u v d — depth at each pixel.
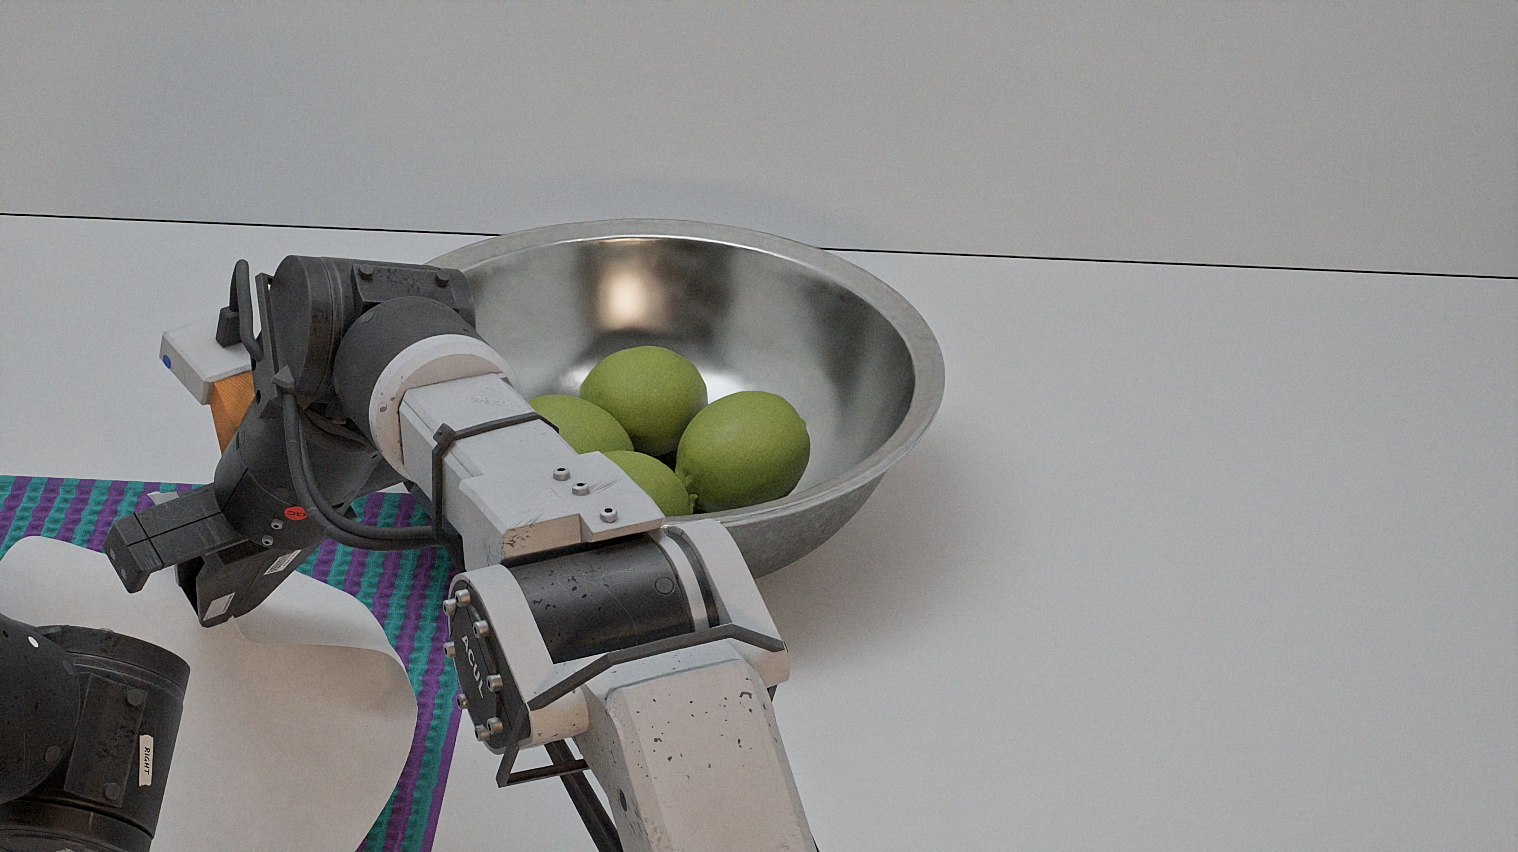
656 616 1.107
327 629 1.503
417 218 1.980
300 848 1.467
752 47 1.911
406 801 1.515
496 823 1.507
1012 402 1.829
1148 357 1.874
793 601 1.662
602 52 1.918
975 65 1.909
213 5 1.916
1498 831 1.515
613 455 1.647
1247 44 1.893
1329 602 1.670
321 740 1.493
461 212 1.977
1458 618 1.660
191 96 1.947
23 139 1.967
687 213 1.969
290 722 1.495
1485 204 1.937
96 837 1.087
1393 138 1.918
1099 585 1.679
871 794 1.530
